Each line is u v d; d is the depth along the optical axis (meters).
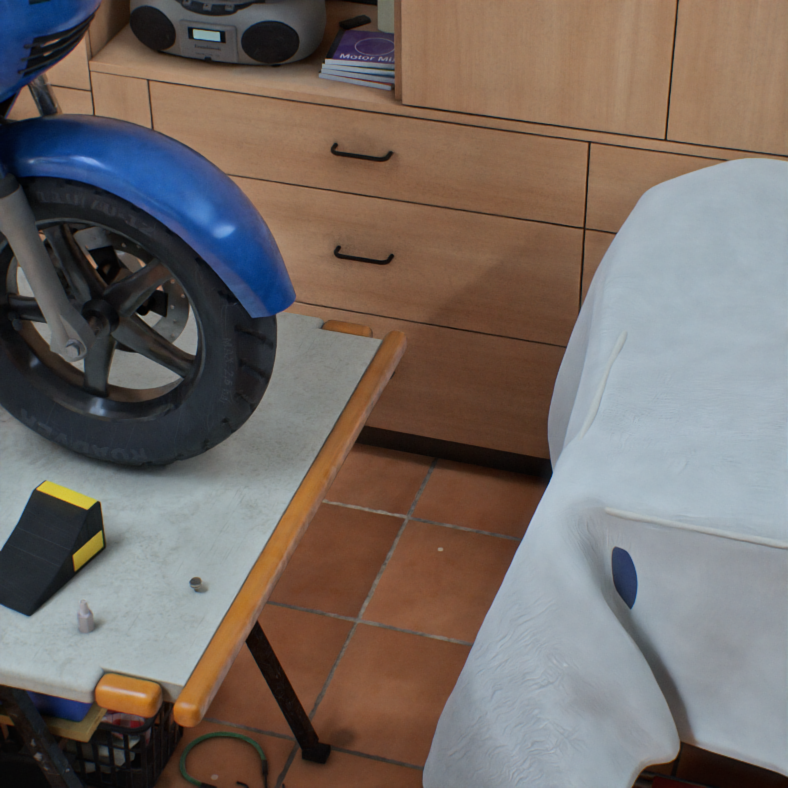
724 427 2.608
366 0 3.686
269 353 2.384
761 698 2.645
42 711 2.575
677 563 2.553
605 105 3.220
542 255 3.422
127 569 2.377
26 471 2.542
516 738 2.718
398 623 3.416
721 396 2.700
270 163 3.492
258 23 3.397
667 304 2.915
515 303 3.497
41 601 2.318
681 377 2.777
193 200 2.256
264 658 3.048
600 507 2.542
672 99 3.177
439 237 3.468
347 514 3.670
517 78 3.242
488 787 2.827
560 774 2.681
